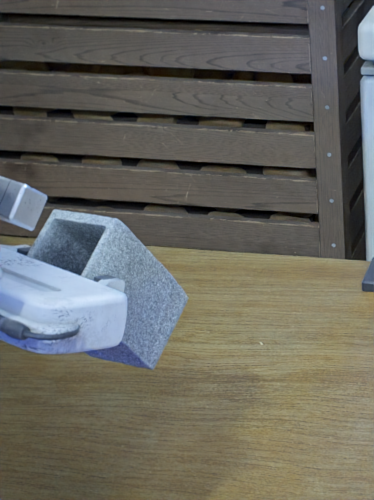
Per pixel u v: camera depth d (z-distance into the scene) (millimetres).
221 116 2387
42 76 2431
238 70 2344
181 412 1298
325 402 1304
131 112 2494
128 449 1248
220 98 2372
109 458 1236
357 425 1269
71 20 2771
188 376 1353
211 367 1366
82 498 1186
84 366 1376
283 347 1395
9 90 2458
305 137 2368
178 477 1208
